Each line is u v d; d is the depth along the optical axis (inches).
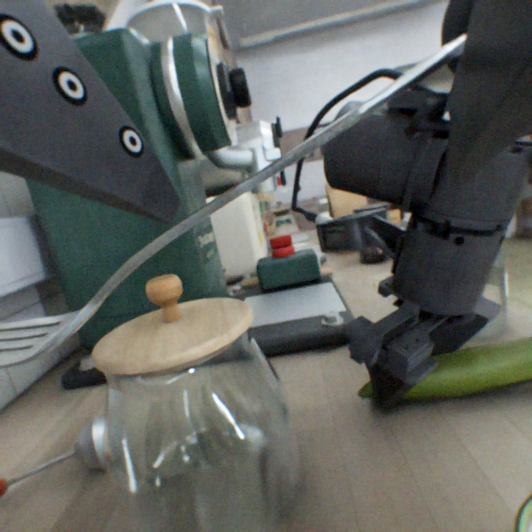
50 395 17.67
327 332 16.41
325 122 151.69
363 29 144.30
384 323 8.94
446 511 7.90
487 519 7.55
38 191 16.78
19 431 14.94
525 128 2.29
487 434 9.75
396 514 8.07
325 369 14.76
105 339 8.78
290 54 147.63
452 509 7.92
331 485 9.18
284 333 17.01
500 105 2.08
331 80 149.25
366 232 10.70
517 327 14.90
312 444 10.73
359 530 7.88
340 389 13.18
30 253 18.36
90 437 11.00
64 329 4.38
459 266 8.50
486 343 14.19
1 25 2.69
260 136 31.44
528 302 95.88
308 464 10.01
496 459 8.93
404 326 9.44
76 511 10.07
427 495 8.36
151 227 16.93
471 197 7.73
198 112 16.36
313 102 151.56
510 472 8.51
